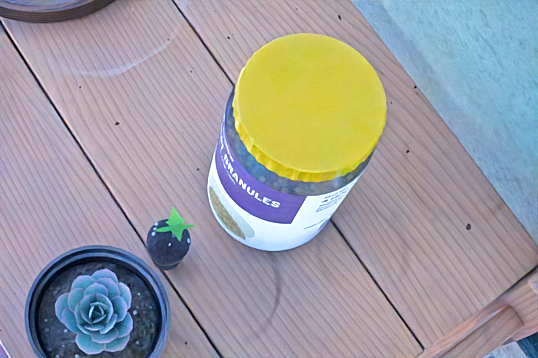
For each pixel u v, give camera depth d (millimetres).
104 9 614
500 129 623
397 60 634
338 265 581
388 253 588
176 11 621
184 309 558
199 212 579
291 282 573
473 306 585
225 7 627
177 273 564
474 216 604
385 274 583
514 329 605
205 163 589
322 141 448
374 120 455
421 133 618
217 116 601
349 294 576
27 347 536
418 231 595
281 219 506
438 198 605
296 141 446
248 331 559
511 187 650
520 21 542
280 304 567
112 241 565
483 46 589
